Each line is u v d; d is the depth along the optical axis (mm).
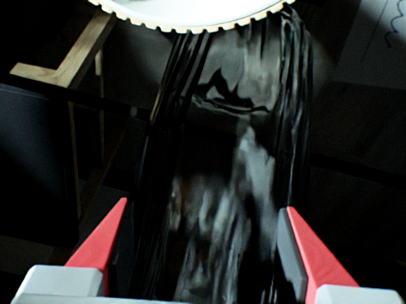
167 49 1169
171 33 1135
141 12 139
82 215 1092
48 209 920
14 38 209
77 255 107
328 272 103
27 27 221
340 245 1549
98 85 1030
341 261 1611
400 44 242
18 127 774
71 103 838
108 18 923
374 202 1381
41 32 252
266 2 128
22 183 882
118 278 111
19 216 955
